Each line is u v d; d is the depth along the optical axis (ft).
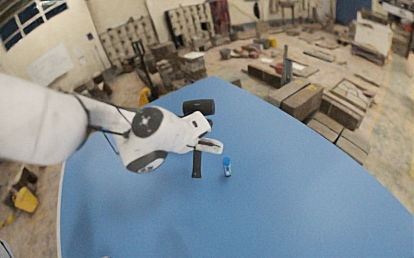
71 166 2.743
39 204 5.622
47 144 0.473
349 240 0.980
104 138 3.147
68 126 0.559
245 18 21.821
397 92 5.678
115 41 14.787
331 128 2.639
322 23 26.534
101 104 0.983
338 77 8.075
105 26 14.103
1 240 0.483
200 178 2.017
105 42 14.263
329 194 1.416
